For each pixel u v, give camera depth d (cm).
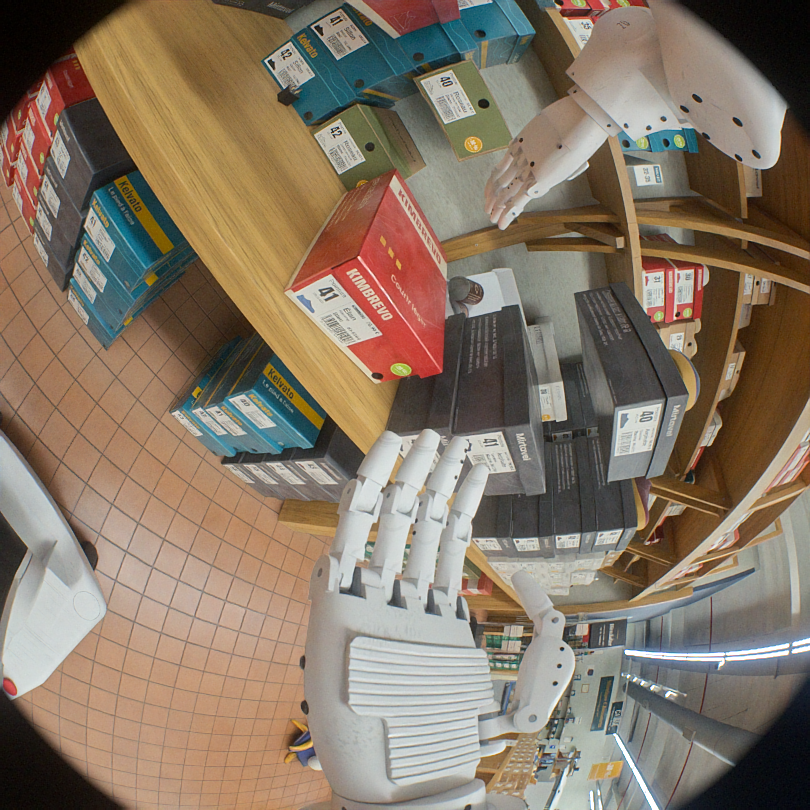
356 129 44.7
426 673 8.3
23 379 39.0
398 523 13.5
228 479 105.4
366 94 41.4
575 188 71.2
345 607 9.3
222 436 90.4
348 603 9.4
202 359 101.8
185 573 79.5
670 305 63.3
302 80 35.7
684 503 112.7
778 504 82.4
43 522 27.8
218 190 28.8
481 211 86.6
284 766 69.7
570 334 112.9
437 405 53.9
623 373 40.2
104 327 57.8
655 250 56.6
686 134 27.9
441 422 51.0
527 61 42.8
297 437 76.5
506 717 8.1
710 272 61.9
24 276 34.9
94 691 28.0
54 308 48.0
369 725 5.8
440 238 97.3
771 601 120.9
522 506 88.2
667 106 8.3
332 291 38.0
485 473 17.1
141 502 72.5
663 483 119.6
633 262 59.0
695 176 45.6
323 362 44.8
